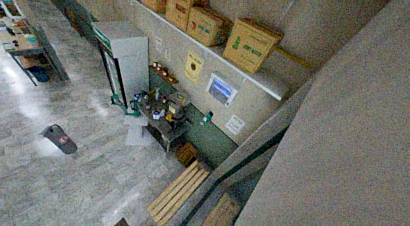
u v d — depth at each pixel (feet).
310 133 0.879
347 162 0.455
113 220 6.774
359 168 0.402
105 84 12.253
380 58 0.874
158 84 9.147
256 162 5.138
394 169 0.324
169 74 7.673
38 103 9.618
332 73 1.727
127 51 7.163
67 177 7.400
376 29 1.584
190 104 7.708
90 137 9.023
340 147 0.540
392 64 0.696
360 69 1.018
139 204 7.426
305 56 3.464
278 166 0.897
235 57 3.811
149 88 10.340
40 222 6.147
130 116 8.191
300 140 0.926
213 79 5.429
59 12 18.271
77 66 12.808
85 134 9.065
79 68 12.708
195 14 4.015
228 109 5.975
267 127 4.174
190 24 4.286
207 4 4.450
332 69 1.933
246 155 5.333
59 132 6.883
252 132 5.651
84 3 11.503
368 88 0.711
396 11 1.458
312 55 3.367
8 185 6.644
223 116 6.371
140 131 9.268
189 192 7.099
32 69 10.380
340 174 0.441
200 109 7.299
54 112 9.492
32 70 10.395
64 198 6.846
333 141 0.609
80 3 12.107
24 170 7.146
